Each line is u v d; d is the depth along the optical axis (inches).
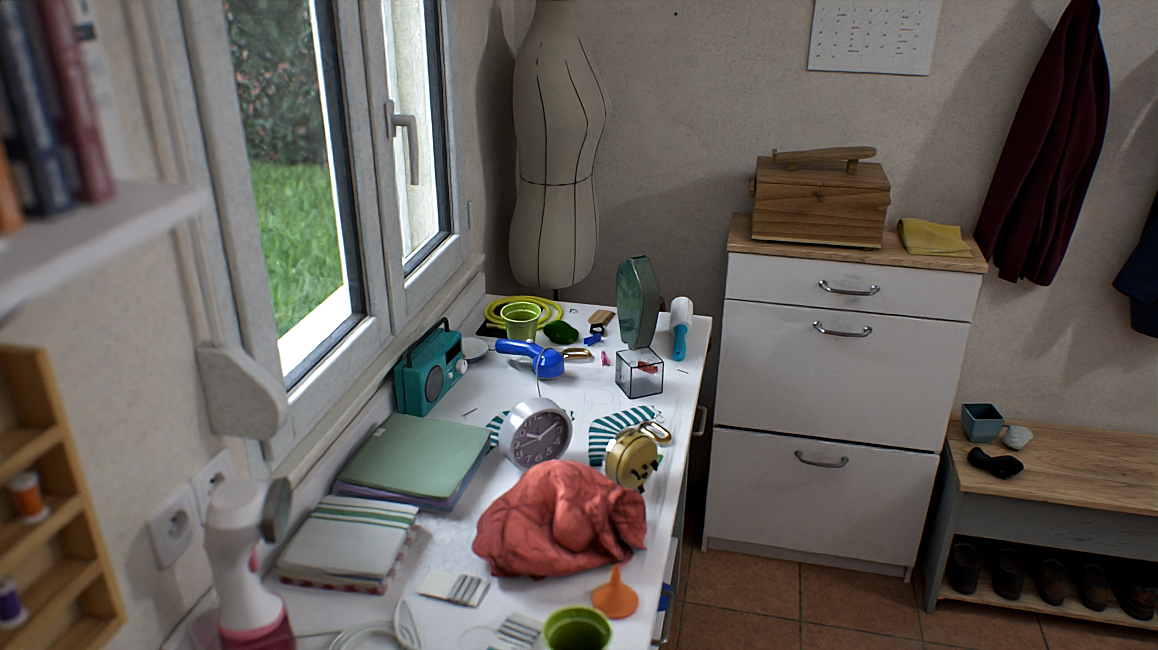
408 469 59.39
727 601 98.64
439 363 69.40
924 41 84.89
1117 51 81.95
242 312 48.03
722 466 99.23
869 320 87.75
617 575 49.57
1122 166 86.21
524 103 81.84
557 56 80.25
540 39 81.00
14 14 23.51
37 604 34.52
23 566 35.05
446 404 70.42
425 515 57.80
